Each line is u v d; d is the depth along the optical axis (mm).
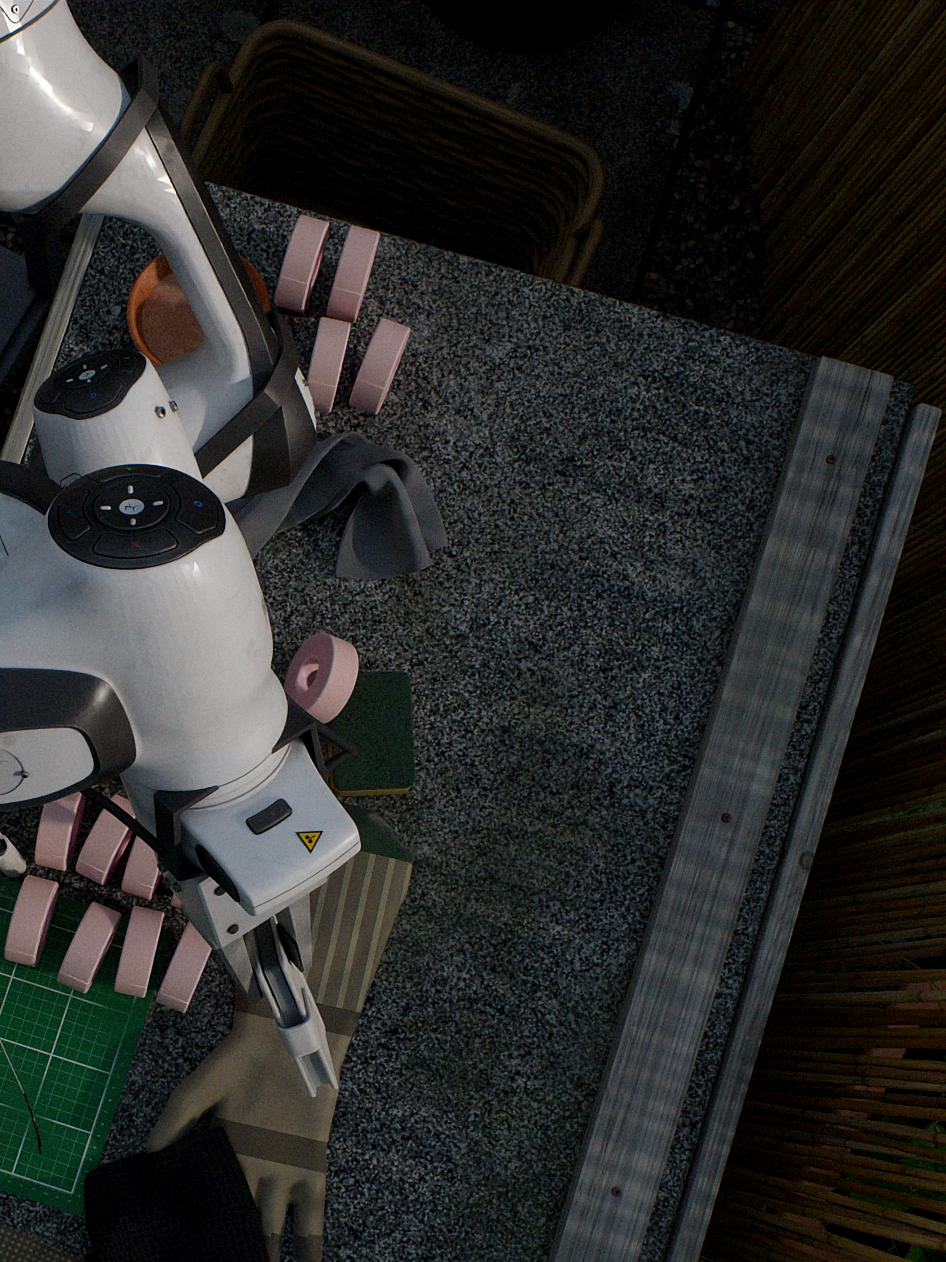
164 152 735
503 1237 1058
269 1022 1060
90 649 553
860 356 1568
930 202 1448
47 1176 1070
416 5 1886
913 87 1492
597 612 1099
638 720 1091
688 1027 1051
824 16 1649
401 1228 1061
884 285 1532
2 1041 1079
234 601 552
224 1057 1051
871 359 1540
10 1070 1077
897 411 1107
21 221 754
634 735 1090
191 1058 1077
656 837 1082
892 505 1093
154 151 733
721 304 1851
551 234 1702
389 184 1774
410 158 1716
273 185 1853
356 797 1091
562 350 1120
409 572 1091
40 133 701
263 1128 1044
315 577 1108
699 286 1854
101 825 1025
